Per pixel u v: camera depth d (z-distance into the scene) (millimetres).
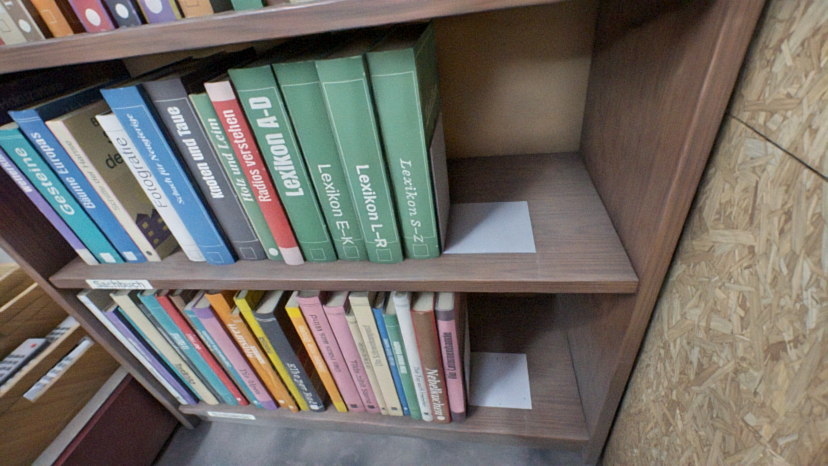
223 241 474
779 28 232
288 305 519
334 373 610
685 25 285
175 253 532
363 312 502
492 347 754
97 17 320
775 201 239
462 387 592
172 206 448
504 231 473
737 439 281
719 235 297
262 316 529
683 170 301
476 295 870
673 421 380
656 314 413
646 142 359
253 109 357
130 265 522
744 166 267
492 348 752
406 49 313
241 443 742
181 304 550
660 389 408
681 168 300
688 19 280
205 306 543
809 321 215
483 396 672
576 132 607
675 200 318
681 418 364
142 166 423
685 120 288
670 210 324
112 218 479
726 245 289
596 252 423
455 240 471
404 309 478
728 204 285
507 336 770
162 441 740
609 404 517
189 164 415
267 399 681
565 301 764
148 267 512
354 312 505
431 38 423
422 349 520
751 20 236
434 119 433
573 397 652
